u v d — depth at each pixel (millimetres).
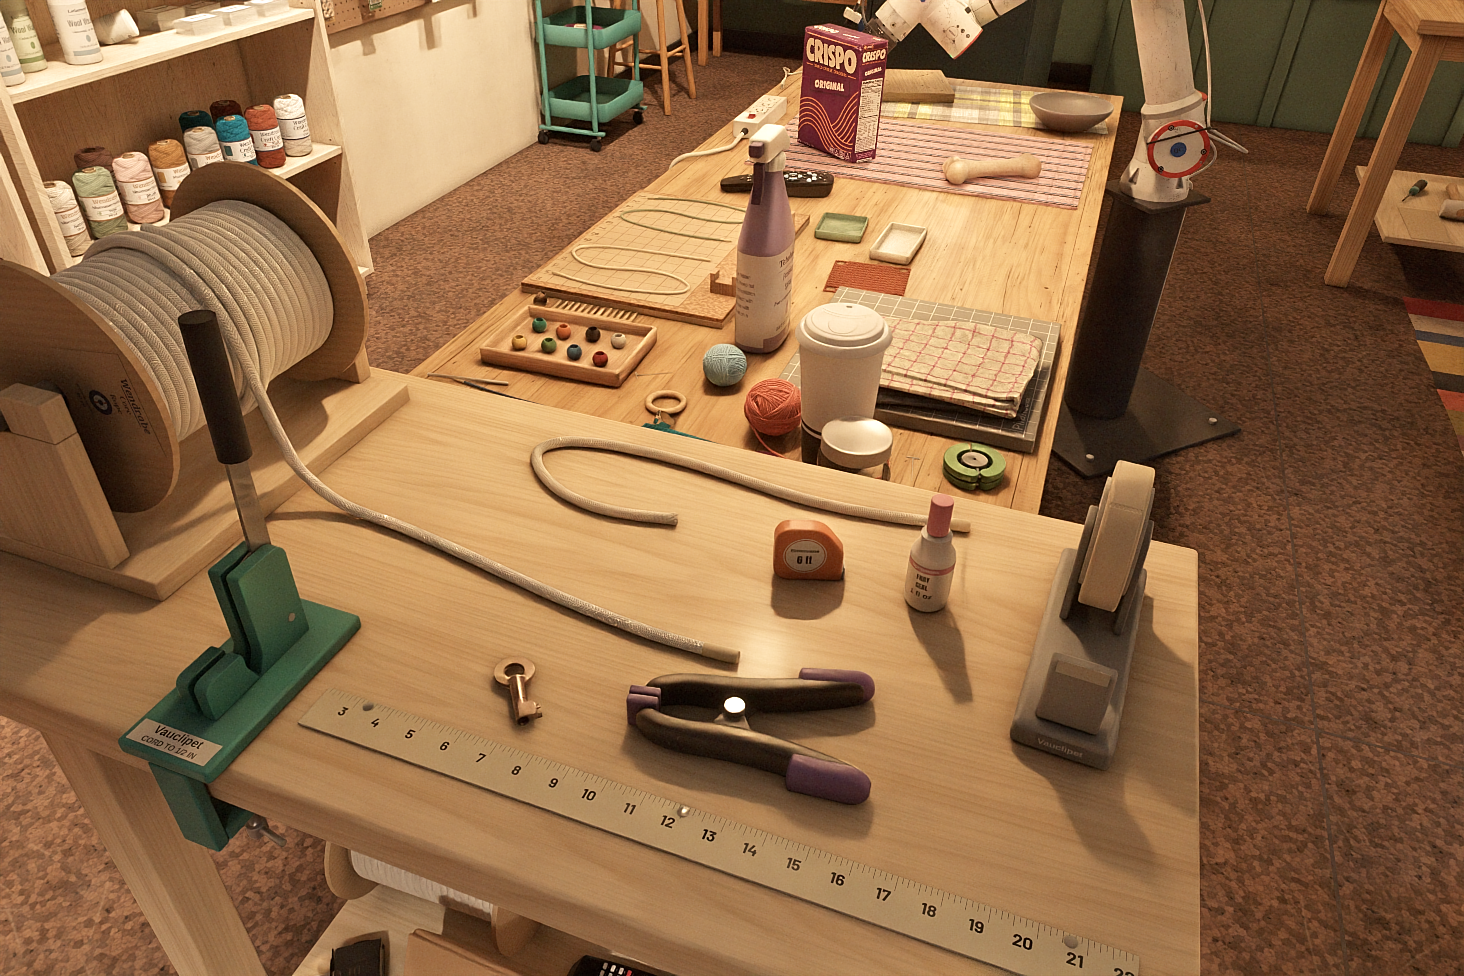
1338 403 2661
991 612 736
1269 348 2905
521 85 4143
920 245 1585
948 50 2132
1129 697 671
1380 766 1699
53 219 2072
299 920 1450
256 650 657
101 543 720
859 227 1642
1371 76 3478
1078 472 2380
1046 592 755
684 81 5172
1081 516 2249
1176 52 1972
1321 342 2940
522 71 4127
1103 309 2417
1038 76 4036
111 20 2242
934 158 1927
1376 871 1538
